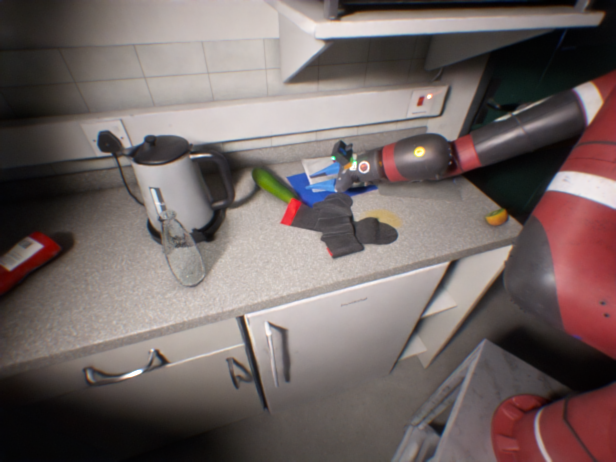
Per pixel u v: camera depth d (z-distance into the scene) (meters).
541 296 0.415
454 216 0.819
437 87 0.942
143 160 0.587
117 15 0.641
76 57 0.661
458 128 1.153
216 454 1.152
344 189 0.701
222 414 1.051
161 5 0.651
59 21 0.620
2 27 0.601
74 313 0.583
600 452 0.404
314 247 0.724
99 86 0.709
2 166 0.720
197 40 0.713
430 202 0.862
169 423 0.958
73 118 0.711
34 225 0.756
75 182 0.833
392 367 1.366
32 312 0.582
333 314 0.780
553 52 1.086
